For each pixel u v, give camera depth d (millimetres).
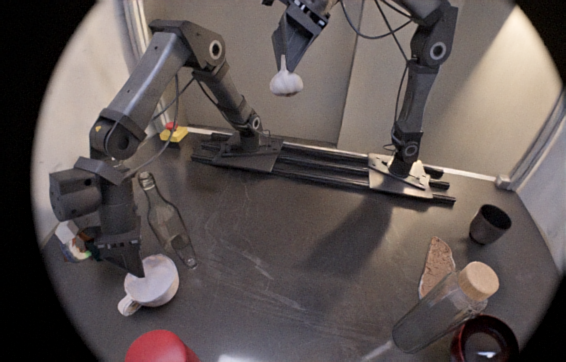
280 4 1820
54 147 493
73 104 535
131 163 736
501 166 1023
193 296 452
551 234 611
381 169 755
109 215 368
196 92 2422
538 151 683
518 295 489
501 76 1062
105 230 374
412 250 576
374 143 2268
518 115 936
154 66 365
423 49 484
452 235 619
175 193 656
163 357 274
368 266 536
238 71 2230
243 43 2056
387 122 2112
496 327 385
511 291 498
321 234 592
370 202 691
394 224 635
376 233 608
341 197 697
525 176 741
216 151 815
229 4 1853
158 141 839
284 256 539
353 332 428
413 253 570
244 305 450
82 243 504
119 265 401
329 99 2300
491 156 1102
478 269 271
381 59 1780
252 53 2106
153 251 516
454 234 622
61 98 489
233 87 568
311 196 690
